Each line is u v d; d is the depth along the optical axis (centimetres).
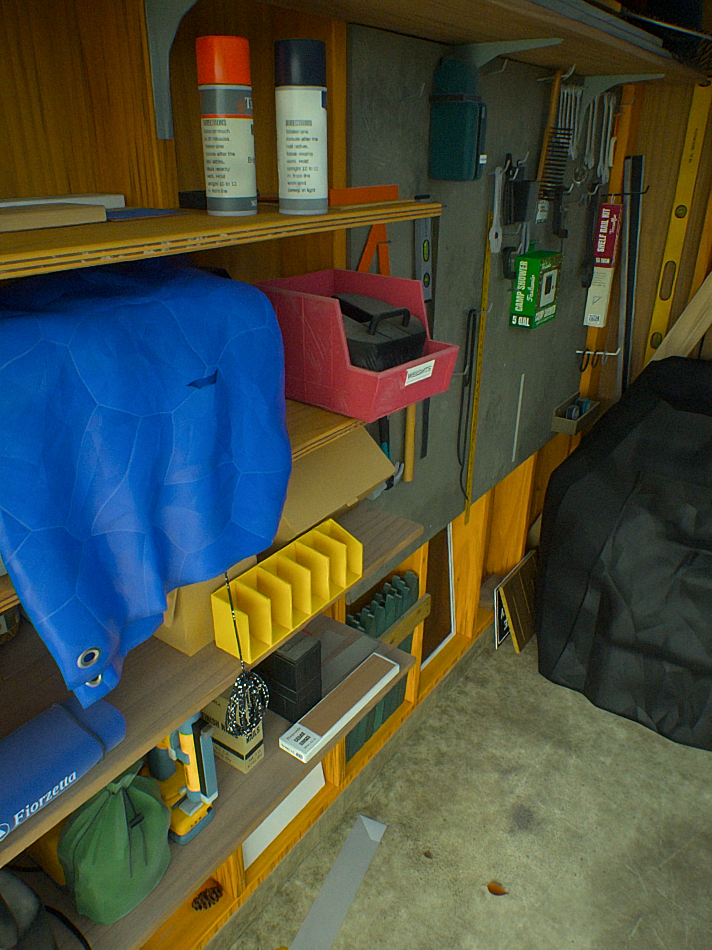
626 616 220.8
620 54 154.2
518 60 168.4
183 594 96.3
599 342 276.5
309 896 180.2
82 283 79.5
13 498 61.6
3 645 102.7
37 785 74.7
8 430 59.9
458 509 209.6
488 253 180.1
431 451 184.4
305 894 180.7
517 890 181.8
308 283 121.3
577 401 269.3
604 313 253.6
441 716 238.3
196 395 73.4
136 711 91.2
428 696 233.5
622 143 241.8
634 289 263.8
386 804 206.1
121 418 67.5
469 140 139.9
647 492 213.6
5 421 59.6
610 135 229.1
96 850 92.0
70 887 98.3
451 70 136.5
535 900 179.3
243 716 97.7
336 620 162.0
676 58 182.9
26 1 88.4
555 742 227.8
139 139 95.2
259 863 173.1
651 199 255.1
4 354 60.6
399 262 148.4
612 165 237.2
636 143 251.0
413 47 132.9
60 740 79.0
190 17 108.7
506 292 197.4
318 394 109.5
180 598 96.7
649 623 218.6
